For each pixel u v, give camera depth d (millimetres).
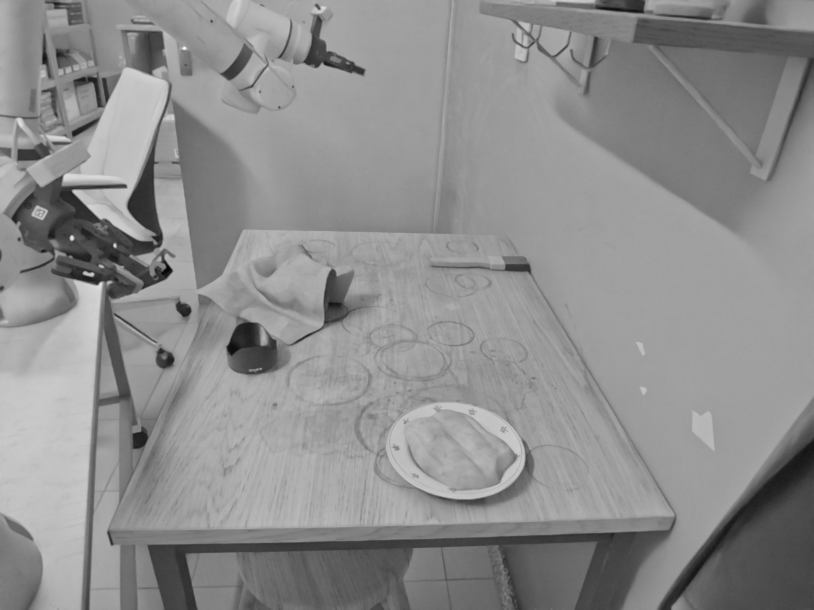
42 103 4389
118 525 571
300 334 893
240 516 591
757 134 507
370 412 749
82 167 2100
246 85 1282
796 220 461
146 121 1827
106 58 5767
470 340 919
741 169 528
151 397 1900
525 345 915
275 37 1389
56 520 753
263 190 2269
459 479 621
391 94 2195
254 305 972
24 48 1131
